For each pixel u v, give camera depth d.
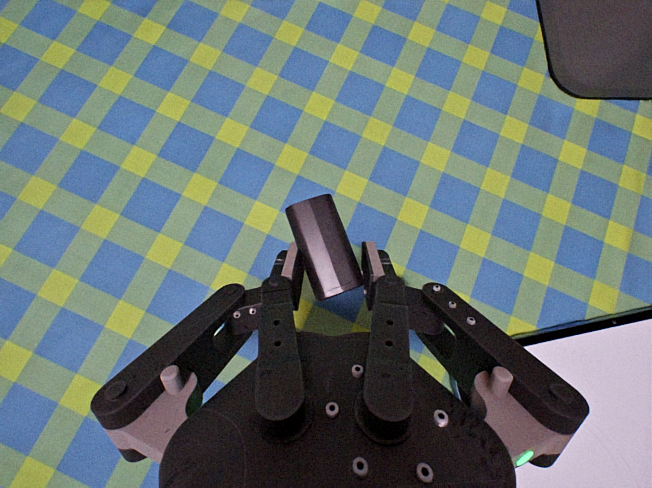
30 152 0.207
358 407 0.070
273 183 0.212
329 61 0.234
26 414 0.176
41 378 0.180
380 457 0.061
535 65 0.243
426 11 0.248
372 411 0.062
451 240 0.211
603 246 0.216
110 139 0.212
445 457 0.061
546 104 0.236
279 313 0.095
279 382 0.068
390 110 0.228
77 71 0.221
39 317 0.187
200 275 0.197
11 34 0.224
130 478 0.173
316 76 0.231
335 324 0.195
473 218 0.215
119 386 0.075
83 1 0.233
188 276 0.196
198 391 0.086
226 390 0.076
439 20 0.247
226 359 0.109
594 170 0.227
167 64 0.226
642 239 0.218
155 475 0.173
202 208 0.206
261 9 0.240
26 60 0.221
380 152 0.221
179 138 0.215
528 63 0.243
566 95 0.239
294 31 0.238
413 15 0.247
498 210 0.217
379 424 0.062
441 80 0.236
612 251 0.215
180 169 0.210
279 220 0.207
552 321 0.203
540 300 0.205
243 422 0.068
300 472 0.059
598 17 0.204
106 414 0.070
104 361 0.184
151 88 0.221
